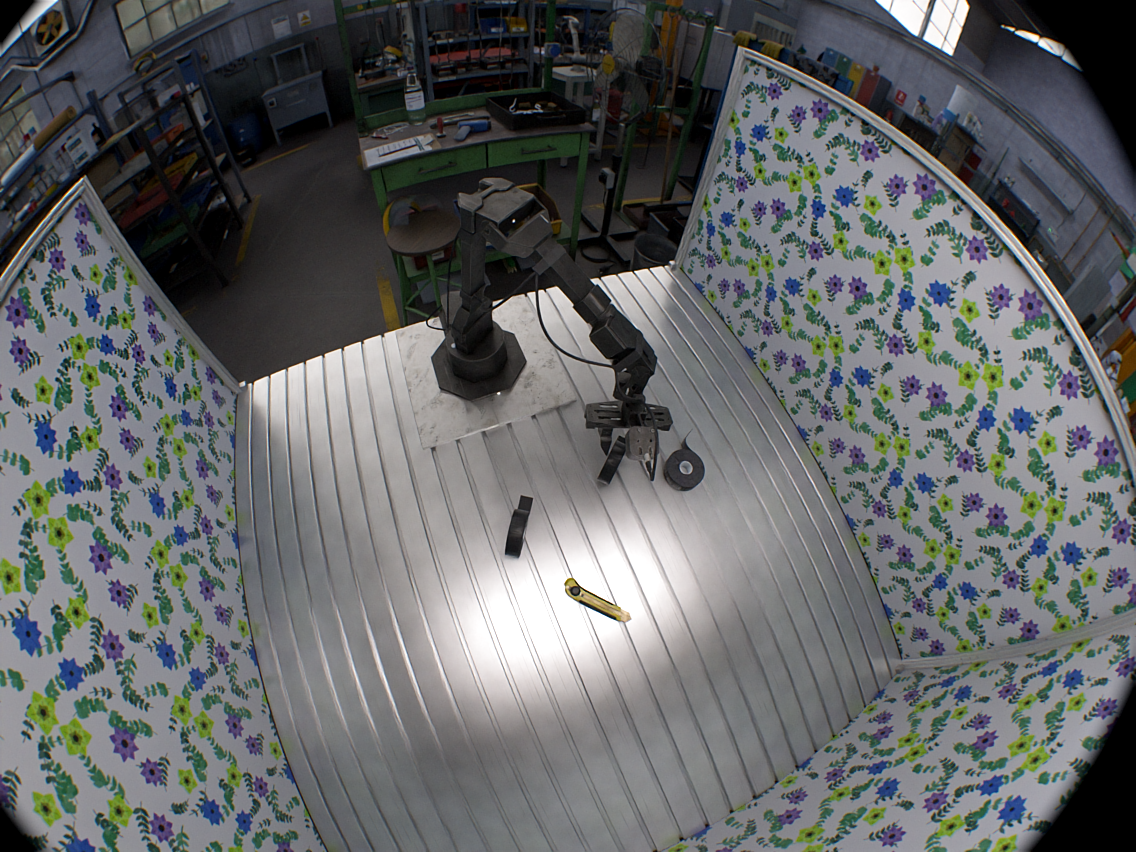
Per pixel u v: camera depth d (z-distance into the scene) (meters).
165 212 1.953
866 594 0.640
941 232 0.342
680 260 1.073
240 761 0.366
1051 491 0.224
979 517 0.377
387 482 0.775
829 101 0.415
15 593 0.128
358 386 0.869
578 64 2.205
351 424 0.836
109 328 0.391
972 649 0.357
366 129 1.492
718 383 0.895
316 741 0.506
